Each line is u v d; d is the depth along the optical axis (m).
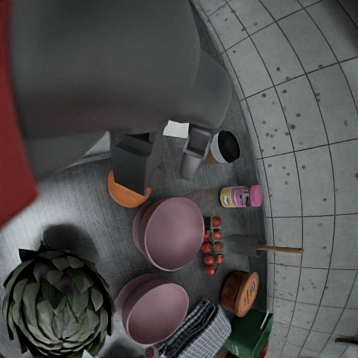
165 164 0.293
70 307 0.062
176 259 0.237
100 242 0.190
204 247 0.309
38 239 0.134
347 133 0.225
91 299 0.080
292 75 0.290
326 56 0.204
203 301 0.295
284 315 0.396
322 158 0.288
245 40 0.344
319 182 0.303
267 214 0.435
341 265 0.252
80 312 0.062
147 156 0.077
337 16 0.131
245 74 0.386
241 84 0.405
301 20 0.205
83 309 0.066
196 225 0.272
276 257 0.424
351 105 0.200
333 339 0.207
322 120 0.267
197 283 0.303
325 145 0.276
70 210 0.171
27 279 0.062
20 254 0.080
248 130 0.424
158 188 0.275
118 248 0.207
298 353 0.309
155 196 0.268
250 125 0.422
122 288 0.195
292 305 0.372
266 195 0.429
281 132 0.358
